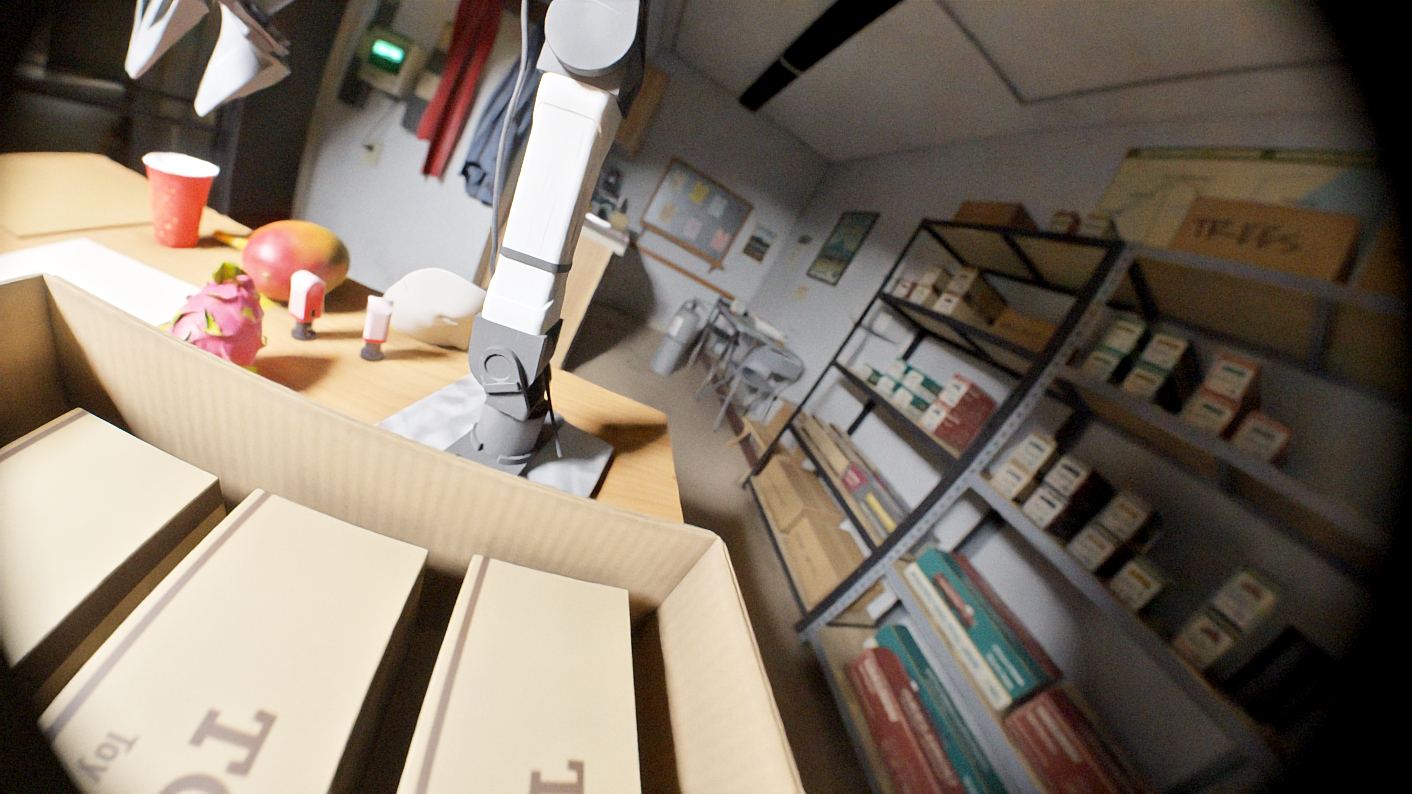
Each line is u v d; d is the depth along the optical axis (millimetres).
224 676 66
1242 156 683
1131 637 494
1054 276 1221
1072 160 1324
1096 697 675
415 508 150
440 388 402
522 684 118
